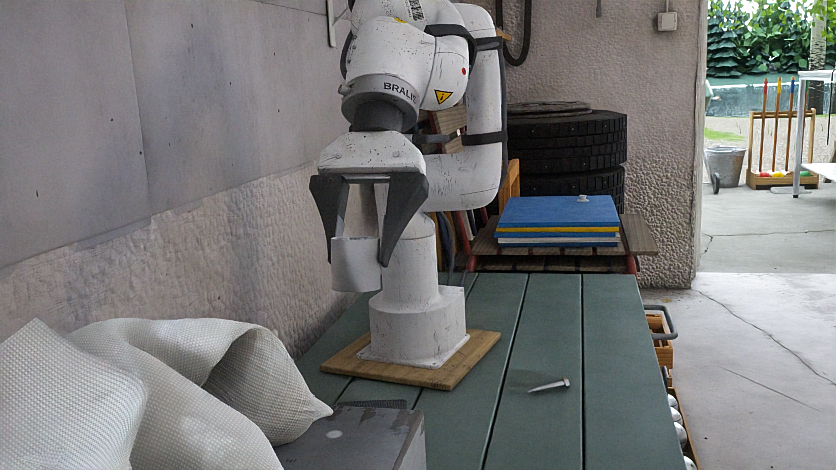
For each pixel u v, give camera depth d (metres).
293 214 1.239
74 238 0.698
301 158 1.270
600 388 0.902
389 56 0.688
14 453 0.267
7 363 0.281
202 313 0.943
